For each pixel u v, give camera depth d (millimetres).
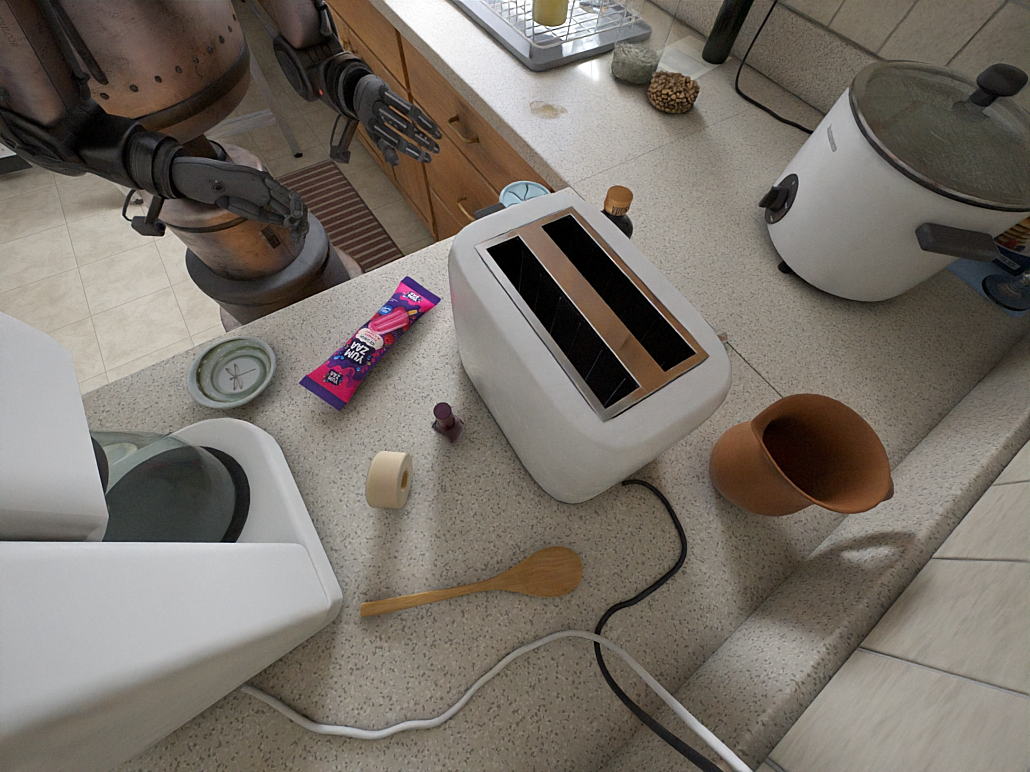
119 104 428
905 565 304
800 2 717
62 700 120
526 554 380
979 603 244
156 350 1427
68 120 344
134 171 368
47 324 1445
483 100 713
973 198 382
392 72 1093
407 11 835
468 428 433
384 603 345
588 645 351
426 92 971
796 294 552
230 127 1685
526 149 675
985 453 356
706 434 448
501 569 373
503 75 750
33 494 146
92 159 356
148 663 151
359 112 423
